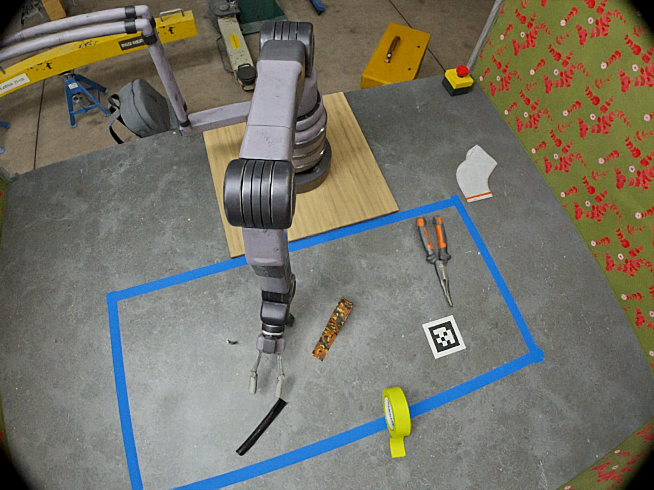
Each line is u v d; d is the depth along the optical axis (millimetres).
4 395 641
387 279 810
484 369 733
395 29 1746
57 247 797
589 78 730
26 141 1843
